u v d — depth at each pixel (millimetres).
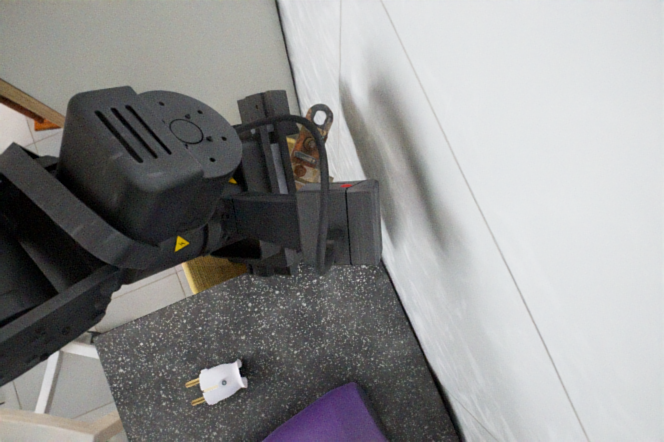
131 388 507
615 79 79
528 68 102
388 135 254
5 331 162
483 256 183
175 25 475
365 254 215
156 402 505
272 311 516
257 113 300
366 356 508
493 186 147
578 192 103
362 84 267
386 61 203
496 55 113
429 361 496
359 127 330
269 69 644
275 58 622
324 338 512
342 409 432
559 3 84
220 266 1091
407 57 175
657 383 103
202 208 214
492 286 188
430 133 185
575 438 166
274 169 291
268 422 500
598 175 94
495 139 132
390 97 220
